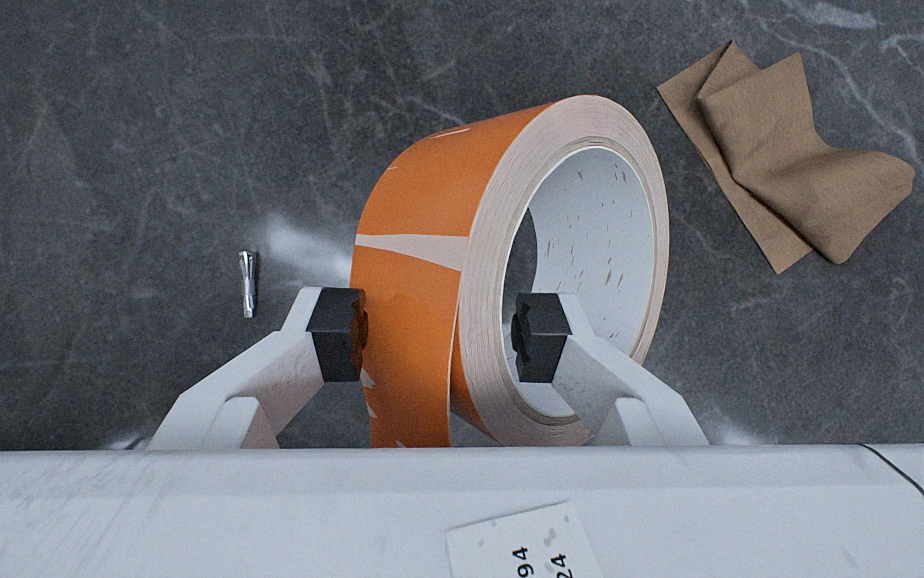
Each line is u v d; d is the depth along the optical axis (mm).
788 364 331
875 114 349
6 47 285
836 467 53
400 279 91
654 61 331
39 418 277
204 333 289
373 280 102
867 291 340
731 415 324
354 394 297
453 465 50
